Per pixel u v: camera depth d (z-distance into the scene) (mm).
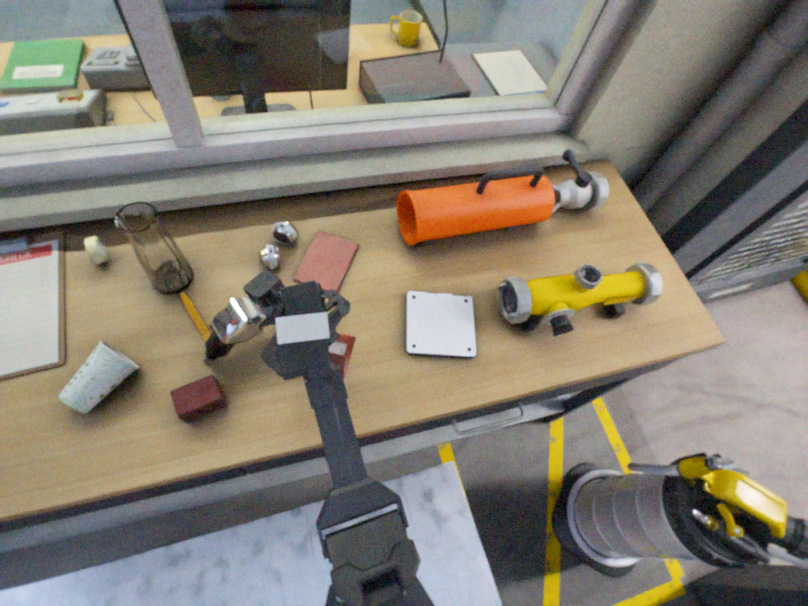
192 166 964
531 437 1735
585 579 1514
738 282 1962
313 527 847
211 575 789
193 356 837
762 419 1893
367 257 993
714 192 1217
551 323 897
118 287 885
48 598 741
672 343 982
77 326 836
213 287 911
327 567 818
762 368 2020
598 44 959
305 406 818
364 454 1438
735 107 1042
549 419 1722
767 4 919
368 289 954
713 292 1984
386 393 849
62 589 750
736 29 962
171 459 746
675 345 980
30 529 1223
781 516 970
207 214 996
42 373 787
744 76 990
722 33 963
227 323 752
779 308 2207
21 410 752
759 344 2084
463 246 1040
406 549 478
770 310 2193
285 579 800
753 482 997
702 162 1242
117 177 928
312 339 529
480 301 973
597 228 1121
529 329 943
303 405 818
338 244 989
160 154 915
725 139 1165
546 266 1042
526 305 869
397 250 1012
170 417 779
